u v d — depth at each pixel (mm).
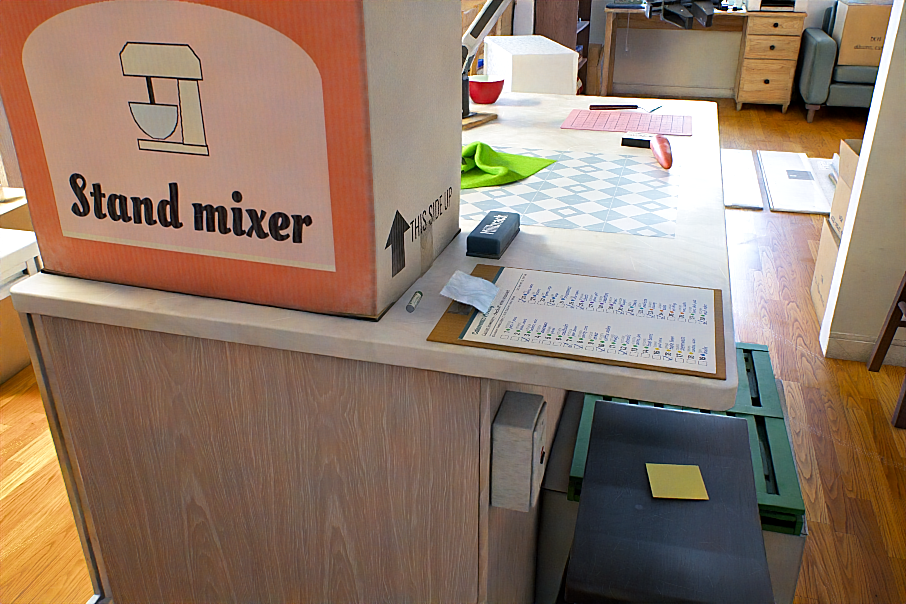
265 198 904
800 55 6324
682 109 2030
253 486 1074
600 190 1397
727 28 6578
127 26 866
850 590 1746
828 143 5394
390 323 928
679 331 900
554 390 1515
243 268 955
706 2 1549
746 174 4657
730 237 3749
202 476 1093
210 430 1052
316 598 1134
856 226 2503
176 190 938
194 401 1038
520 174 1465
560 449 1570
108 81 904
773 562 1391
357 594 1107
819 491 2053
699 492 1093
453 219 1159
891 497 2031
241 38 831
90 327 1033
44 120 957
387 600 1096
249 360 983
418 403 939
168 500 1133
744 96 6271
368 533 1052
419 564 1050
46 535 1909
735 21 6540
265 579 1147
